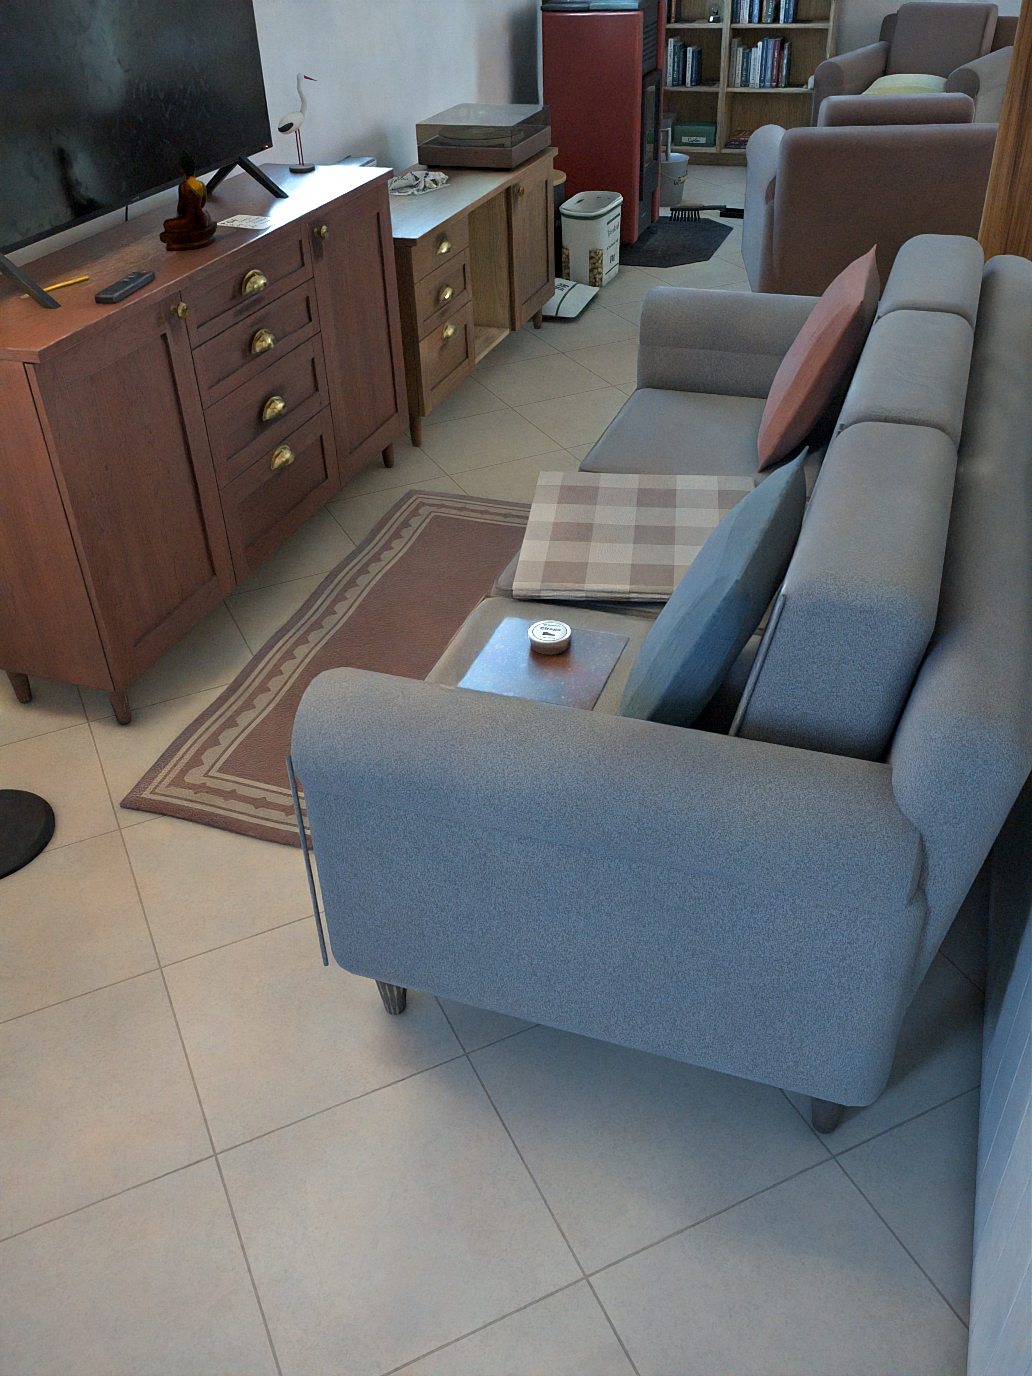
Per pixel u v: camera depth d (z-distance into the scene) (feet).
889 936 4.549
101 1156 5.690
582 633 6.657
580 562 7.190
